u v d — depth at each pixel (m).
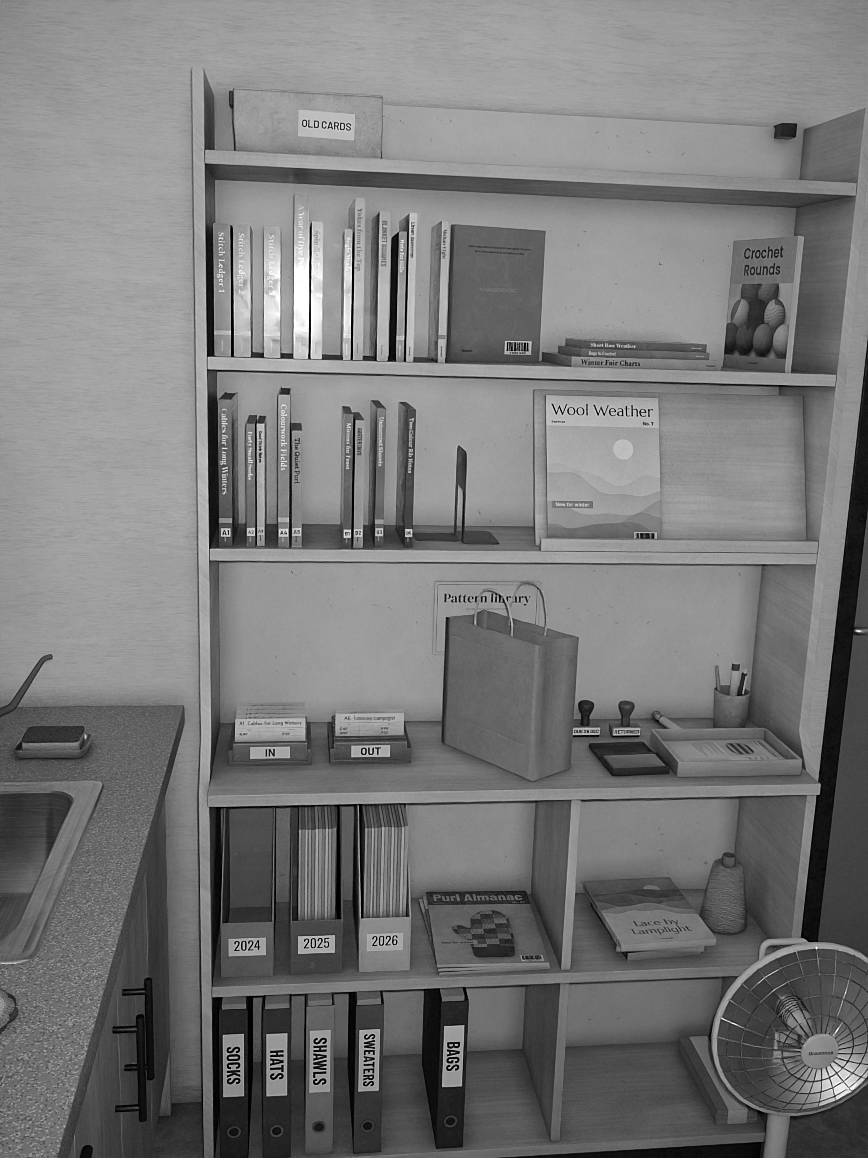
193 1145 2.343
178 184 2.059
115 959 1.394
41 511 2.156
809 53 2.143
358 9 2.031
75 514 2.165
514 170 1.880
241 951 2.095
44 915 1.458
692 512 2.114
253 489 1.962
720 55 2.125
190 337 2.119
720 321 2.223
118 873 1.580
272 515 2.199
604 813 2.425
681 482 2.115
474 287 2.008
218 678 2.216
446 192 2.107
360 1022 2.133
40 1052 1.199
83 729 2.018
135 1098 1.876
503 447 2.225
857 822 2.672
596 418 2.097
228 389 2.137
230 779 2.007
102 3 1.979
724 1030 1.920
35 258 2.056
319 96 1.846
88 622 2.213
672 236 2.175
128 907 1.502
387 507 2.223
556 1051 2.201
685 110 2.139
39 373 2.101
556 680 2.049
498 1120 2.299
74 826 1.711
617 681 2.362
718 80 2.134
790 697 2.207
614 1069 2.467
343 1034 2.465
